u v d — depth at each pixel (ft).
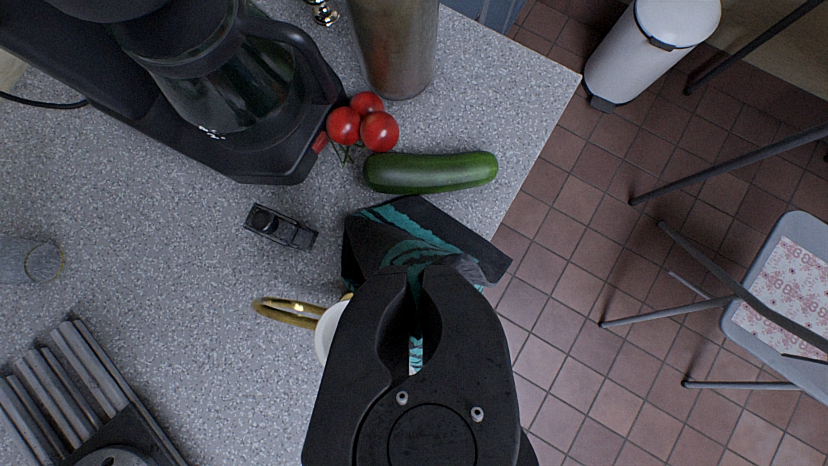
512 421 0.325
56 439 1.216
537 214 4.298
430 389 0.355
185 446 1.214
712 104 4.422
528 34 4.608
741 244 4.189
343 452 0.305
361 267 1.023
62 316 1.284
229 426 1.219
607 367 4.048
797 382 2.586
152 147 1.360
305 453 0.305
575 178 4.344
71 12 0.625
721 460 3.891
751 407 3.954
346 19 1.409
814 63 3.630
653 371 4.029
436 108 1.351
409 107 1.354
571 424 3.978
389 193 1.206
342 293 1.269
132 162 1.354
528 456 0.338
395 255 0.767
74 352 1.209
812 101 3.967
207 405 1.230
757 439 3.909
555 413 3.998
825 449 3.879
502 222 4.296
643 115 4.426
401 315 0.531
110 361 1.251
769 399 3.960
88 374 1.192
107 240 1.316
